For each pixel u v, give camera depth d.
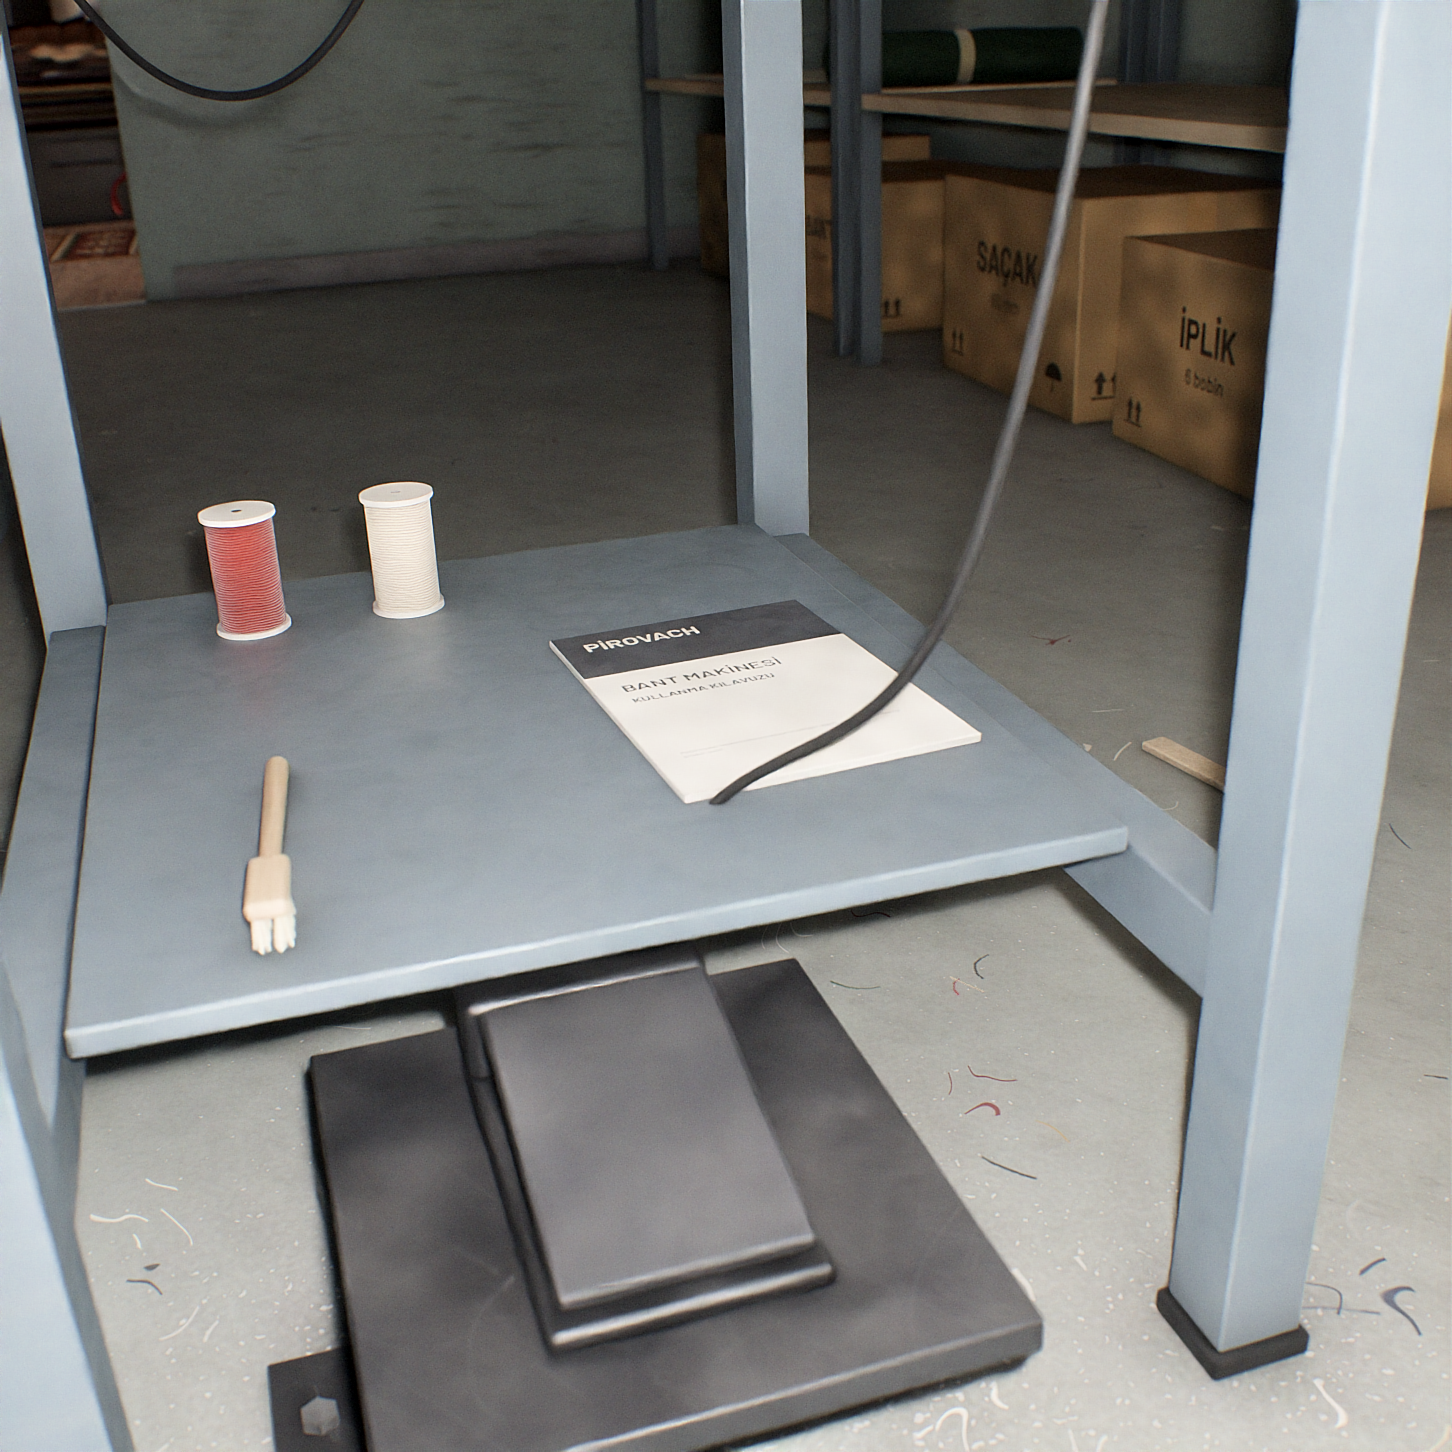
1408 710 1.272
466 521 1.849
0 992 0.450
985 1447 0.629
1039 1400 0.650
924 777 0.709
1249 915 0.585
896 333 2.853
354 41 3.482
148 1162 0.808
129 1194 0.785
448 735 0.769
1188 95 2.155
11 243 0.875
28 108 5.098
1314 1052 0.600
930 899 1.026
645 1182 0.541
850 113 2.526
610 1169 0.545
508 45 3.584
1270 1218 0.629
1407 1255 0.716
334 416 2.387
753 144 0.984
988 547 1.694
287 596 0.968
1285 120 1.620
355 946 0.594
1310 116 0.484
